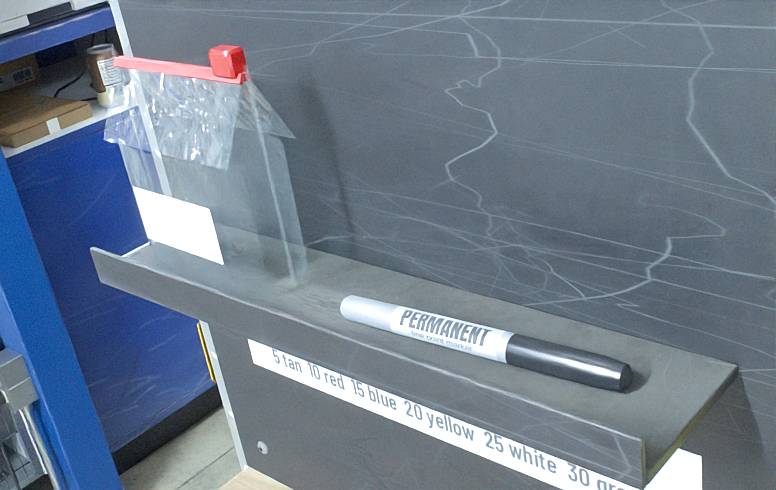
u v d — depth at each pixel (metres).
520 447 0.468
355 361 0.395
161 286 0.482
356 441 0.568
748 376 0.361
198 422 2.313
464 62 0.386
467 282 0.442
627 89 0.341
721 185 0.333
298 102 0.467
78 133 1.862
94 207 1.921
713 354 0.367
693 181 0.340
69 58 2.461
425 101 0.410
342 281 0.472
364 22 0.413
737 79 0.313
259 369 0.608
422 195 0.437
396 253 0.467
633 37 0.331
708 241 0.347
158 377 2.126
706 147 0.331
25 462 2.126
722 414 0.377
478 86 0.387
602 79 0.347
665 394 0.352
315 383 0.569
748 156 0.322
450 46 0.387
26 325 1.753
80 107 1.899
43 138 1.840
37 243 1.843
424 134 0.419
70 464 1.884
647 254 0.367
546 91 0.365
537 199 0.392
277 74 0.468
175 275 0.471
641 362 0.372
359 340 0.389
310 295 0.464
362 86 0.432
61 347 1.817
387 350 0.379
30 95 2.040
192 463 2.171
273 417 0.623
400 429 0.532
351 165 0.461
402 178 0.441
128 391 2.072
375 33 0.412
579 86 0.354
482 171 0.406
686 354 0.372
